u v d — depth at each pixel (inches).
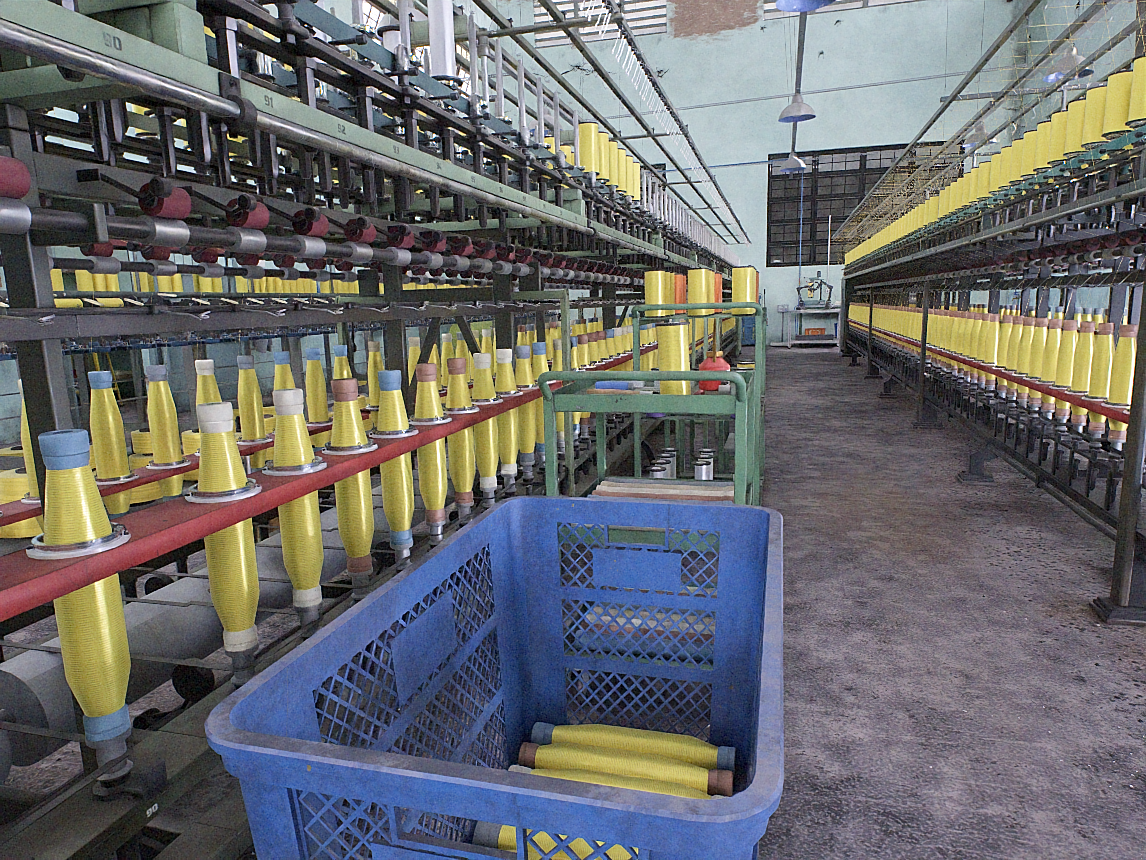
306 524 49.52
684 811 21.23
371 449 55.41
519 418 93.78
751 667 52.37
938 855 53.14
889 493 149.89
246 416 88.73
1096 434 103.54
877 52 563.39
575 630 78.75
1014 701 72.77
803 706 72.94
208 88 34.32
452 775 23.15
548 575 56.43
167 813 59.93
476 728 48.20
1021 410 135.42
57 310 36.70
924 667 79.87
